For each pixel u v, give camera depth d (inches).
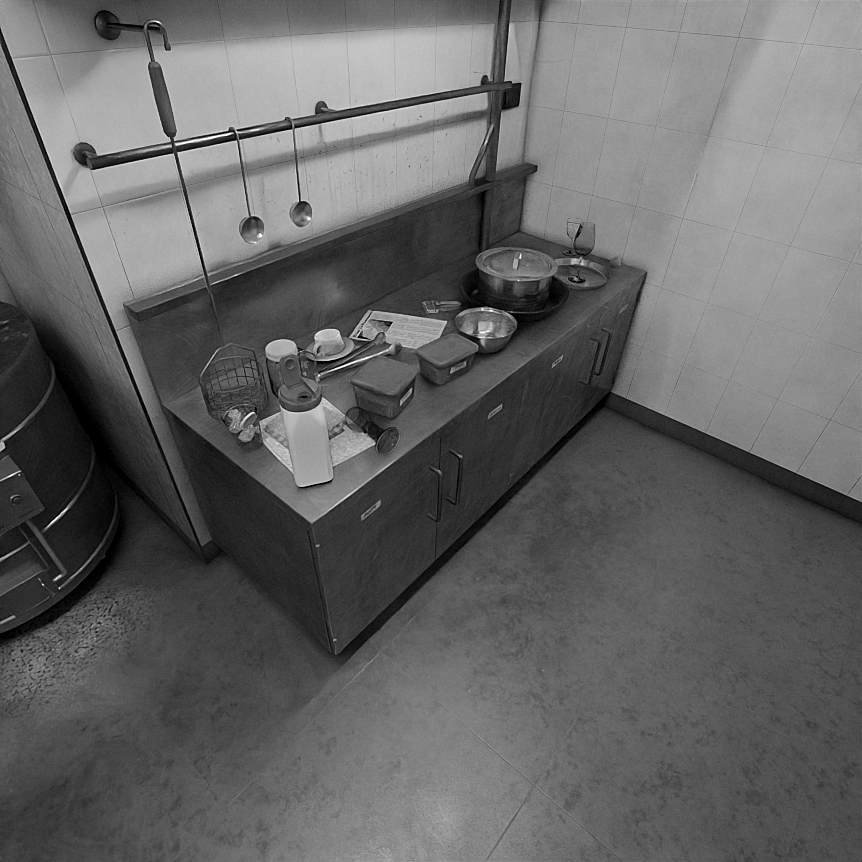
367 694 66.29
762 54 68.18
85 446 72.48
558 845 54.81
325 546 52.41
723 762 60.92
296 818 56.22
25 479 57.05
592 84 83.30
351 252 73.01
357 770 59.85
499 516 88.51
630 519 88.48
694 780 59.50
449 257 90.39
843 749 61.97
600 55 80.57
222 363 64.89
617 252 93.90
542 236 101.96
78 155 45.55
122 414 69.53
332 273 72.06
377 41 63.39
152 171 50.97
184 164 52.94
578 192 93.25
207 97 51.77
